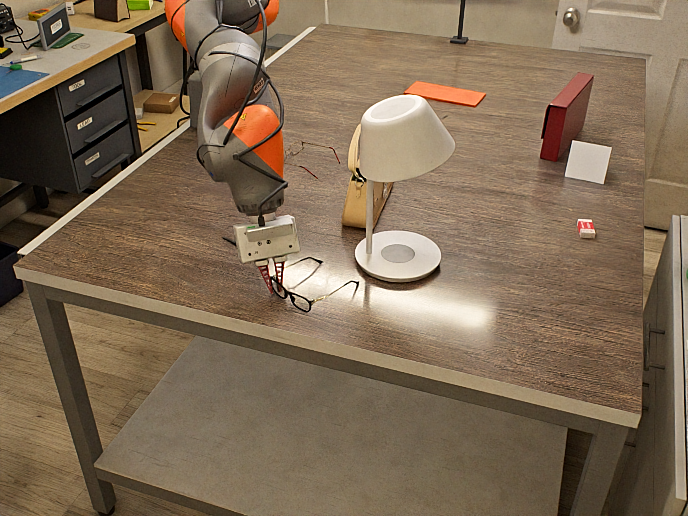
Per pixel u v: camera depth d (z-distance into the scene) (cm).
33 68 252.4
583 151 190.0
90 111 276.8
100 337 271.3
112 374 254.9
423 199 182.3
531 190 186.3
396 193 184.8
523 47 280.5
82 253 161.7
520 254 161.9
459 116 225.3
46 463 222.4
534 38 387.4
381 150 137.6
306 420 206.0
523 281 153.5
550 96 239.1
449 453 196.3
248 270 156.5
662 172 319.9
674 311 164.3
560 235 168.5
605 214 176.5
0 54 259.8
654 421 159.0
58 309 166.5
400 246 161.4
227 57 143.7
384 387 217.0
